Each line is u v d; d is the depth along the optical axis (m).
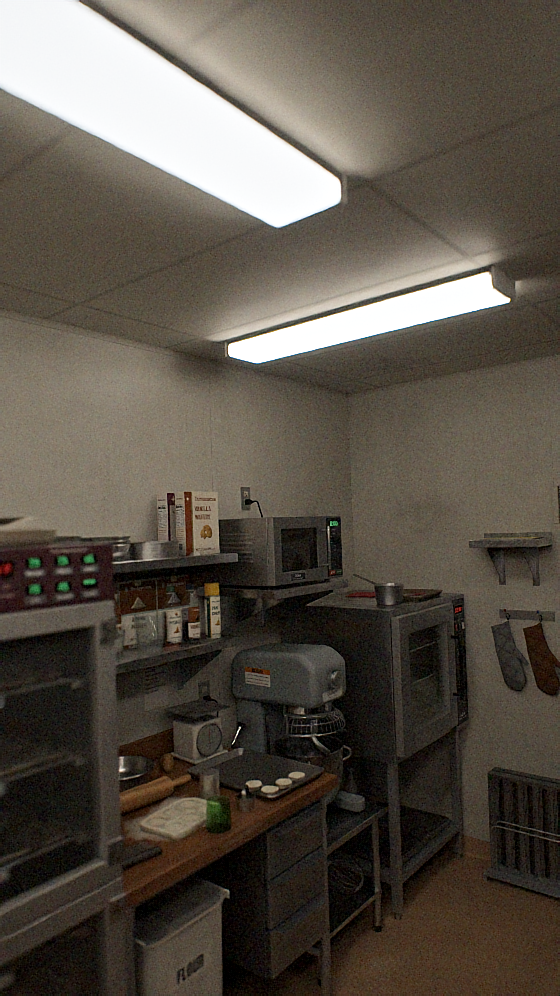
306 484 3.751
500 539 3.313
